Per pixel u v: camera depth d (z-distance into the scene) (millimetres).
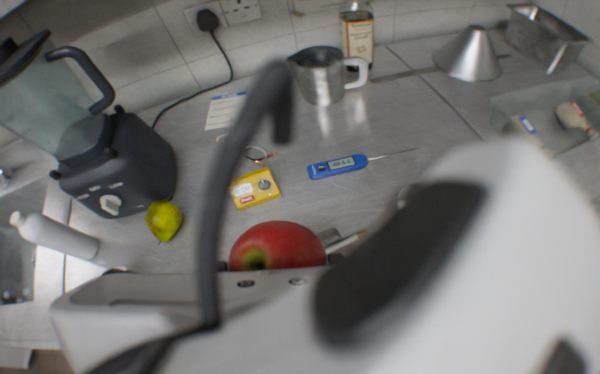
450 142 545
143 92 740
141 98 756
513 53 697
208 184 52
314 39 740
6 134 667
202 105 734
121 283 124
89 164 436
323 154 576
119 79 676
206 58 708
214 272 57
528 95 590
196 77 753
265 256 175
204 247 55
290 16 658
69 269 503
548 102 567
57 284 490
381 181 519
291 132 62
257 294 90
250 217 518
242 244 185
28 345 397
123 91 714
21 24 429
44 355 1119
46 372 1048
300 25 689
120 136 462
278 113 56
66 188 435
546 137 511
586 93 566
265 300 85
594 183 426
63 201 629
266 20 653
